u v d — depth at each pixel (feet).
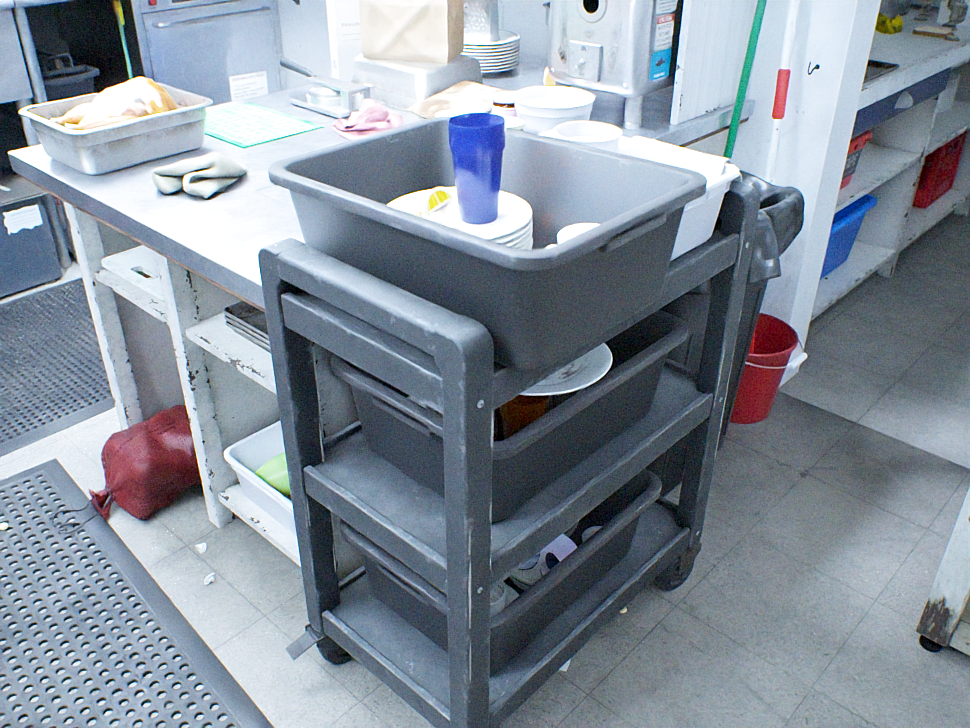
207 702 5.357
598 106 7.248
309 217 4.072
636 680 5.553
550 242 4.531
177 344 5.944
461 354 3.368
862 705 5.399
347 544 5.872
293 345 4.353
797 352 8.523
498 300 3.405
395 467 4.778
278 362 4.413
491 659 4.808
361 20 7.105
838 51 6.873
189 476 6.864
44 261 10.154
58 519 6.766
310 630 5.458
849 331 9.461
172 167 5.374
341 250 4.018
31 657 5.637
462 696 4.413
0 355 8.867
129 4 10.108
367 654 5.042
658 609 6.062
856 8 6.674
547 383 4.490
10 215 9.688
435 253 3.539
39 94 9.697
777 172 7.605
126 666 5.584
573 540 5.867
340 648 5.530
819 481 7.269
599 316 3.709
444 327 3.437
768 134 7.530
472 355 3.393
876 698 5.443
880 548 6.590
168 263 5.585
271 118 6.852
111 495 6.821
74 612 5.964
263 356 5.562
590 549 4.975
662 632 5.888
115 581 6.215
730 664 5.663
